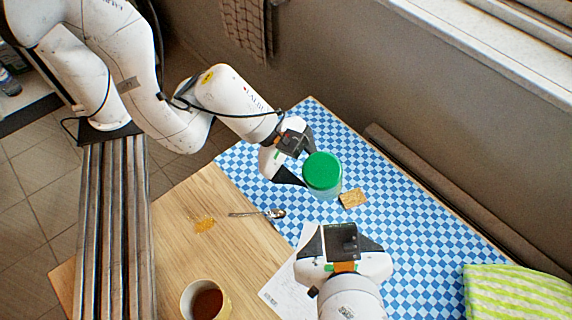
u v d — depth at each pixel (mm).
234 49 1642
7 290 1394
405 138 1039
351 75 1065
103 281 662
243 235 753
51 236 1522
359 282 361
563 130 652
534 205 807
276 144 569
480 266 678
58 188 1656
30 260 1463
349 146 881
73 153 1769
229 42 1640
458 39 683
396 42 850
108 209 746
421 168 983
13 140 1818
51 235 1524
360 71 1021
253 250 735
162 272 710
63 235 1524
